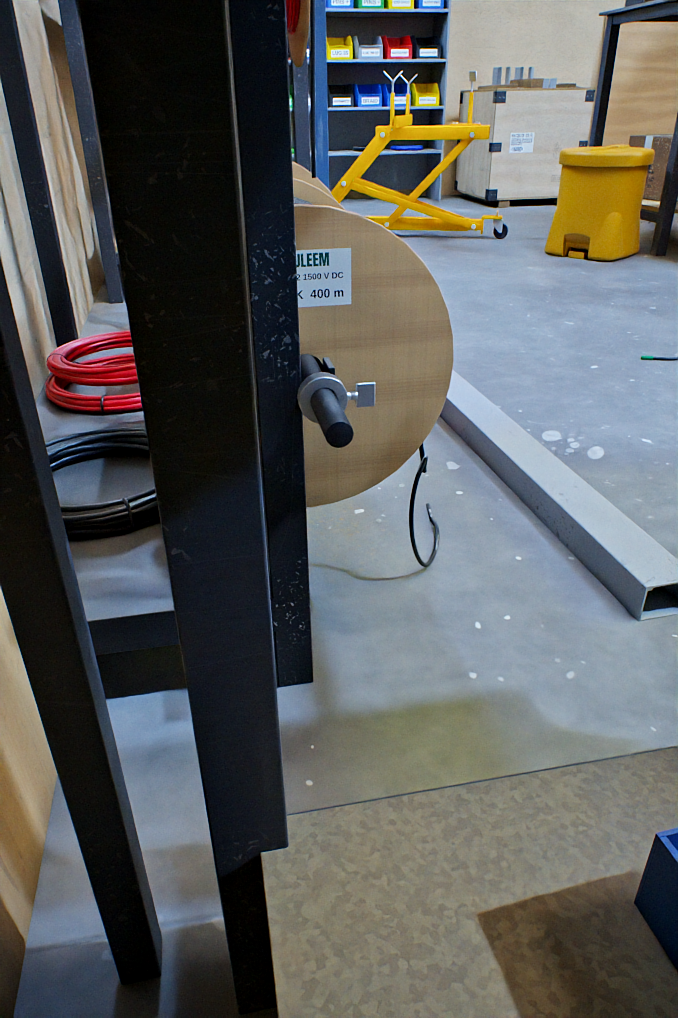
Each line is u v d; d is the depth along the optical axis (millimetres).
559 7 4586
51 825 648
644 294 2380
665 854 362
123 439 1026
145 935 505
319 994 358
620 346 1882
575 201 2828
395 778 688
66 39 2005
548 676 807
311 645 776
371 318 675
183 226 252
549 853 424
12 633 634
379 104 4376
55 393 1196
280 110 524
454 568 996
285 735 737
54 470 1001
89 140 2132
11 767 582
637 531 975
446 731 738
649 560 913
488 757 708
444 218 3350
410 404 726
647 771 474
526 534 1072
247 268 576
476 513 1129
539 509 1106
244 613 339
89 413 1185
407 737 732
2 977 503
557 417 1466
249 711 370
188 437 291
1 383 303
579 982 361
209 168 245
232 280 264
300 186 908
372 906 397
